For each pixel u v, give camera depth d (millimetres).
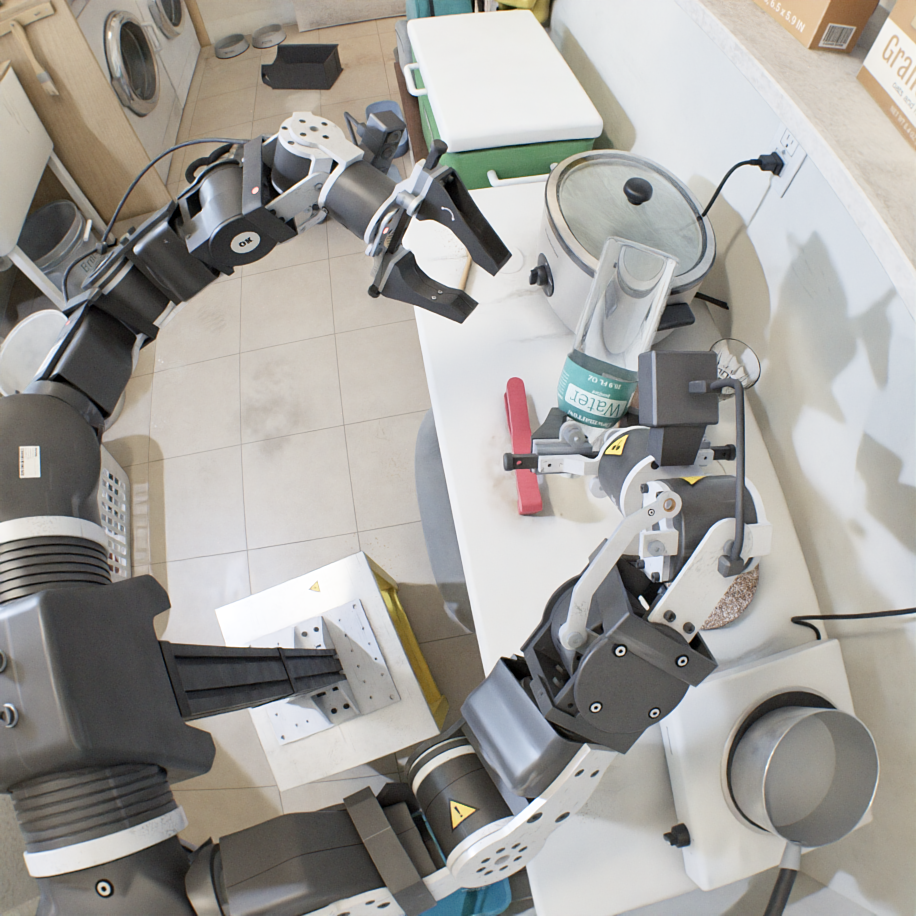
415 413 1625
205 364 1694
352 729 866
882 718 590
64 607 240
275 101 2274
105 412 384
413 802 304
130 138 1648
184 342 1730
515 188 1002
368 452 1576
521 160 1063
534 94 1026
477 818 255
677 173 946
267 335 1736
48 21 1147
